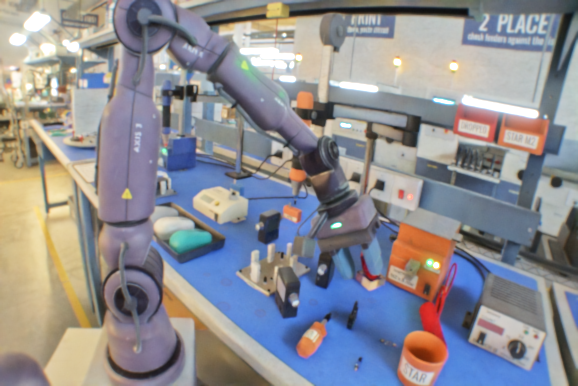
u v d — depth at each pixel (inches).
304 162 18.48
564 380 17.61
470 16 27.27
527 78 124.31
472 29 136.62
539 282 29.20
